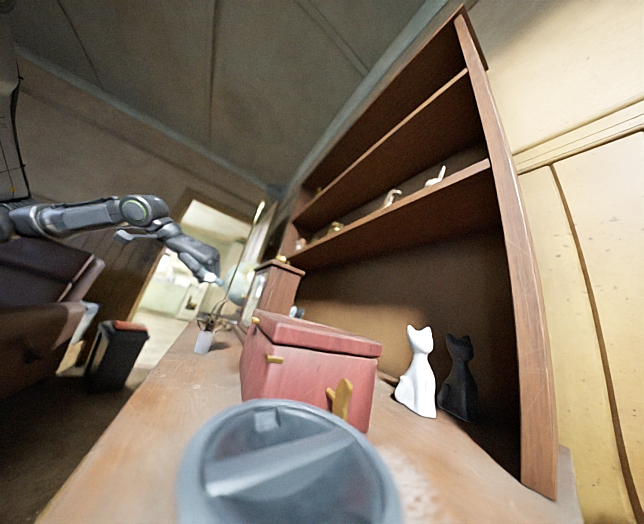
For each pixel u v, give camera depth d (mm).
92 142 1545
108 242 1550
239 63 1231
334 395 119
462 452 135
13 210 291
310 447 72
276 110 1531
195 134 1946
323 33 1000
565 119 272
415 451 127
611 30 247
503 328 247
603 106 234
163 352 2099
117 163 1654
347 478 66
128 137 1725
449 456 127
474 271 305
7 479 501
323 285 729
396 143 432
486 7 515
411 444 136
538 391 115
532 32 361
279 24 993
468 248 326
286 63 1187
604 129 218
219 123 1759
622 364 160
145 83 1461
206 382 161
